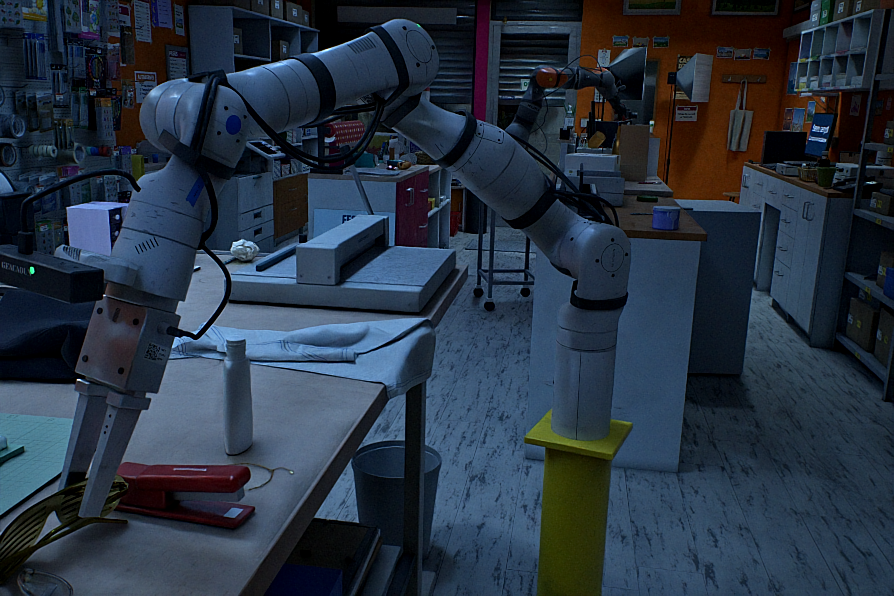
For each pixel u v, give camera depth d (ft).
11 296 4.824
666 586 8.002
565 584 4.373
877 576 8.319
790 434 11.804
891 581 8.243
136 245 2.492
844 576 8.294
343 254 5.568
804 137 21.620
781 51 27.346
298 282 5.391
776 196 19.318
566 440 4.193
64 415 3.553
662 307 10.001
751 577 8.209
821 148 20.157
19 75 12.916
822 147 20.091
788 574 8.287
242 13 22.069
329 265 5.329
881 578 8.287
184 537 2.612
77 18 13.497
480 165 3.607
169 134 2.521
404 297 5.303
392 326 4.947
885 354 13.817
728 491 10.002
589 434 4.190
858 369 14.844
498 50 28.766
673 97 28.164
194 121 2.479
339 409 3.700
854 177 15.777
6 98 12.659
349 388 3.968
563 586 4.379
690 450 11.143
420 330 4.958
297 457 3.202
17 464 3.051
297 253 5.343
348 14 29.658
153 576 2.402
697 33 27.597
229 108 2.528
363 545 6.277
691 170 28.625
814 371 14.652
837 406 12.974
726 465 10.719
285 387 3.958
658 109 28.327
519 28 28.495
